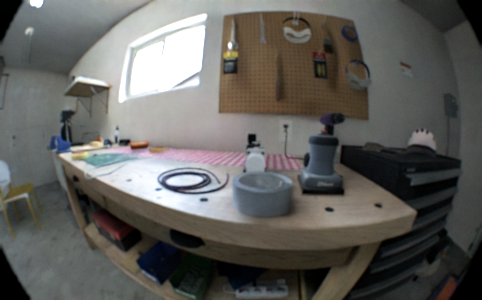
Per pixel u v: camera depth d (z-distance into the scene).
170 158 0.624
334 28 0.617
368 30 0.565
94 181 0.303
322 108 0.708
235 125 0.847
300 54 0.697
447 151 0.396
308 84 0.710
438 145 0.467
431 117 0.481
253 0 0.721
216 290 0.509
